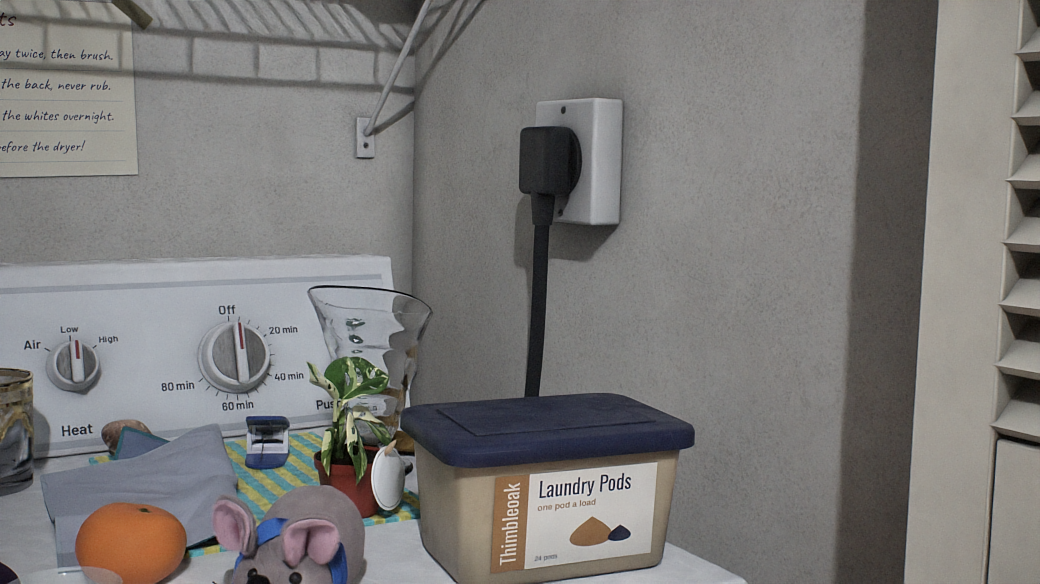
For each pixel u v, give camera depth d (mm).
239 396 1115
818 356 845
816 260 843
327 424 1155
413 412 780
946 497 588
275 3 1312
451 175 1341
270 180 1330
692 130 961
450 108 1338
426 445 732
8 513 857
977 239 567
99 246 1233
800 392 862
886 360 790
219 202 1300
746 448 916
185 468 927
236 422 1106
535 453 706
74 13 1193
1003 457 560
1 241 1179
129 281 1088
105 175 1229
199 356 1100
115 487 904
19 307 1030
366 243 1405
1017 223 557
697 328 964
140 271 1095
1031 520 549
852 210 812
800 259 857
